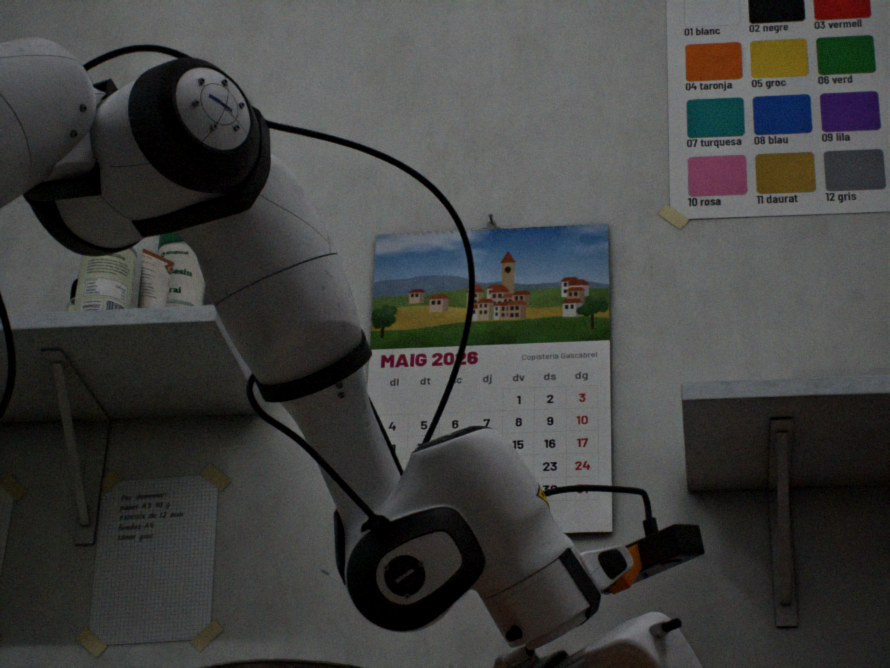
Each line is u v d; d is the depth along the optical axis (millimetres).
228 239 1419
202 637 2086
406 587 1405
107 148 1355
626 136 2338
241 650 2073
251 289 1418
